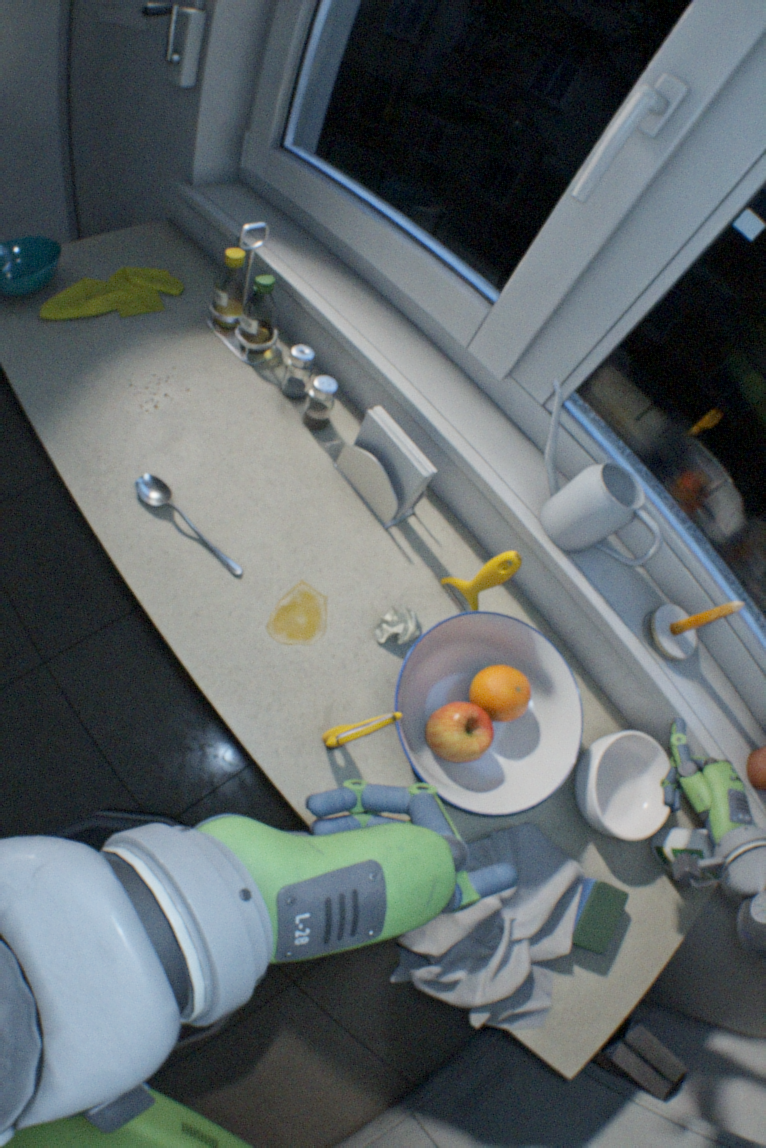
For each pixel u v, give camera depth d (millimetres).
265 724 534
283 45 484
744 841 338
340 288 695
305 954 135
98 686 1278
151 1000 82
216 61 516
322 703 563
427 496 730
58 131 932
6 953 76
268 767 516
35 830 1071
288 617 593
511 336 573
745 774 549
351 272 722
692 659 597
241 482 650
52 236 1248
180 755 1272
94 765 1191
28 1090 54
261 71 563
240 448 671
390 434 597
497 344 595
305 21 442
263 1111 881
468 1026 1136
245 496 643
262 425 698
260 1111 879
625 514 518
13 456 1459
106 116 788
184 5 437
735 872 317
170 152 716
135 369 676
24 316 659
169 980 91
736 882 309
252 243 690
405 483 624
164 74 581
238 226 703
